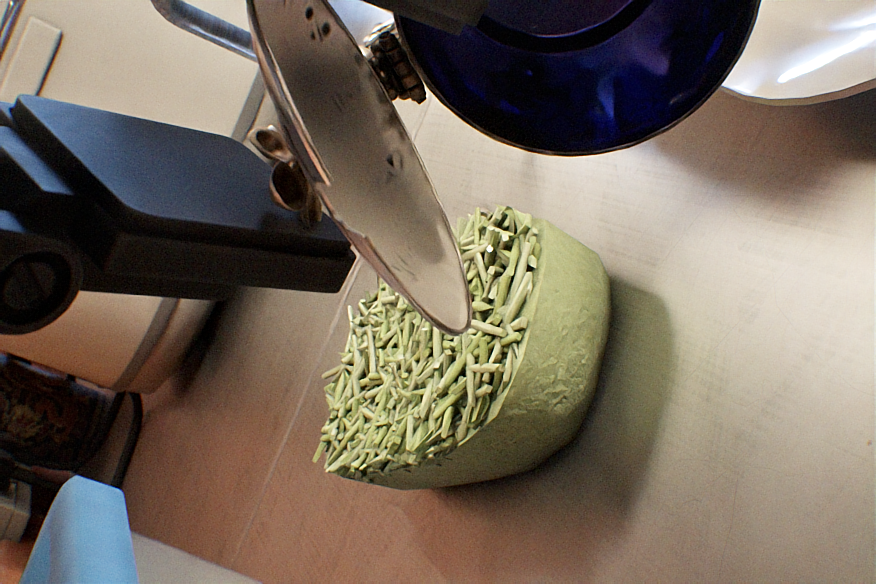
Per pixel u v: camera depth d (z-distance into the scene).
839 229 0.252
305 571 0.466
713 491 0.258
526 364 0.300
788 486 0.237
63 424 1.079
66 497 0.340
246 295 0.738
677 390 0.284
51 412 1.076
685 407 0.279
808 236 0.261
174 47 0.717
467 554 0.349
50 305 0.138
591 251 0.325
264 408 0.606
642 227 0.328
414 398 0.336
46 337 0.751
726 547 0.247
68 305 0.138
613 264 0.335
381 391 0.357
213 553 0.592
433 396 0.324
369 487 0.438
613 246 0.339
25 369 1.087
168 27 0.716
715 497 0.256
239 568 0.544
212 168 0.163
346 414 0.383
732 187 0.295
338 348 0.532
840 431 0.230
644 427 0.291
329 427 0.389
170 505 0.715
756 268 0.274
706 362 0.278
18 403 1.065
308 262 0.158
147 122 0.167
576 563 0.296
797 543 0.229
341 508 0.456
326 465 0.386
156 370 0.773
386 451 0.338
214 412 0.701
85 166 0.141
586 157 0.376
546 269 0.307
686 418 0.277
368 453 0.354
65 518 0.328
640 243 0.326
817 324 0.247
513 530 0.330
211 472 0.655
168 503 0.722
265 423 0.594
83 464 1.024
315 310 0.588
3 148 0.140
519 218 0.326
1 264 0.129
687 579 0.255
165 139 0.164
